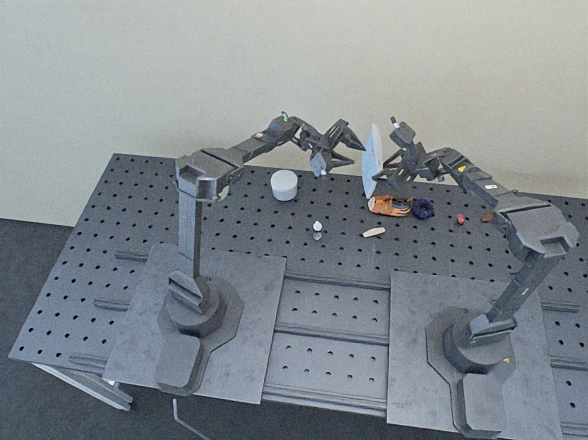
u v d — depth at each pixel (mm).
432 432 1568
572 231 645
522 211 677
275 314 1051
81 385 1273
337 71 1155
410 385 949
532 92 1117
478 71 1091
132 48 1184
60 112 1441
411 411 918
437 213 1248
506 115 1191
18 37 1201
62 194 1879
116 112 1404
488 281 1091
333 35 1068
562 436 904
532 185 1409
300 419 1604
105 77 1285
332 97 1230
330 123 1314
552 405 916
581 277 1121
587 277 1120
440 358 973
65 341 1047
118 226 1242
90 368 1008
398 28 1027
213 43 1136
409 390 943
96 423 1605
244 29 1089
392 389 945
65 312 1091
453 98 1172
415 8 980
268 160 1498
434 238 1199
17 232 2117
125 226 1242
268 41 1108
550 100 1128
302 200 1284
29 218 2114
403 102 1208
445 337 980
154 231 1230
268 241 1217
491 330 847
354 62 1124
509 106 1165
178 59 1194
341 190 1303
